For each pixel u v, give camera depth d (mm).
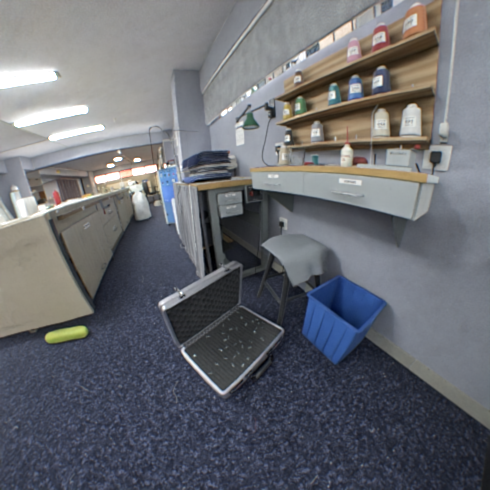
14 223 592
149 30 842
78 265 990
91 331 896
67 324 924
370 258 693
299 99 686
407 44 246
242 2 652
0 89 773
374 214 628
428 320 463
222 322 911
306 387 592
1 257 588
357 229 727
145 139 4039
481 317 295
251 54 845
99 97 1638
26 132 1666
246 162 1464
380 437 344
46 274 763
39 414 395
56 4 422
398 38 279
